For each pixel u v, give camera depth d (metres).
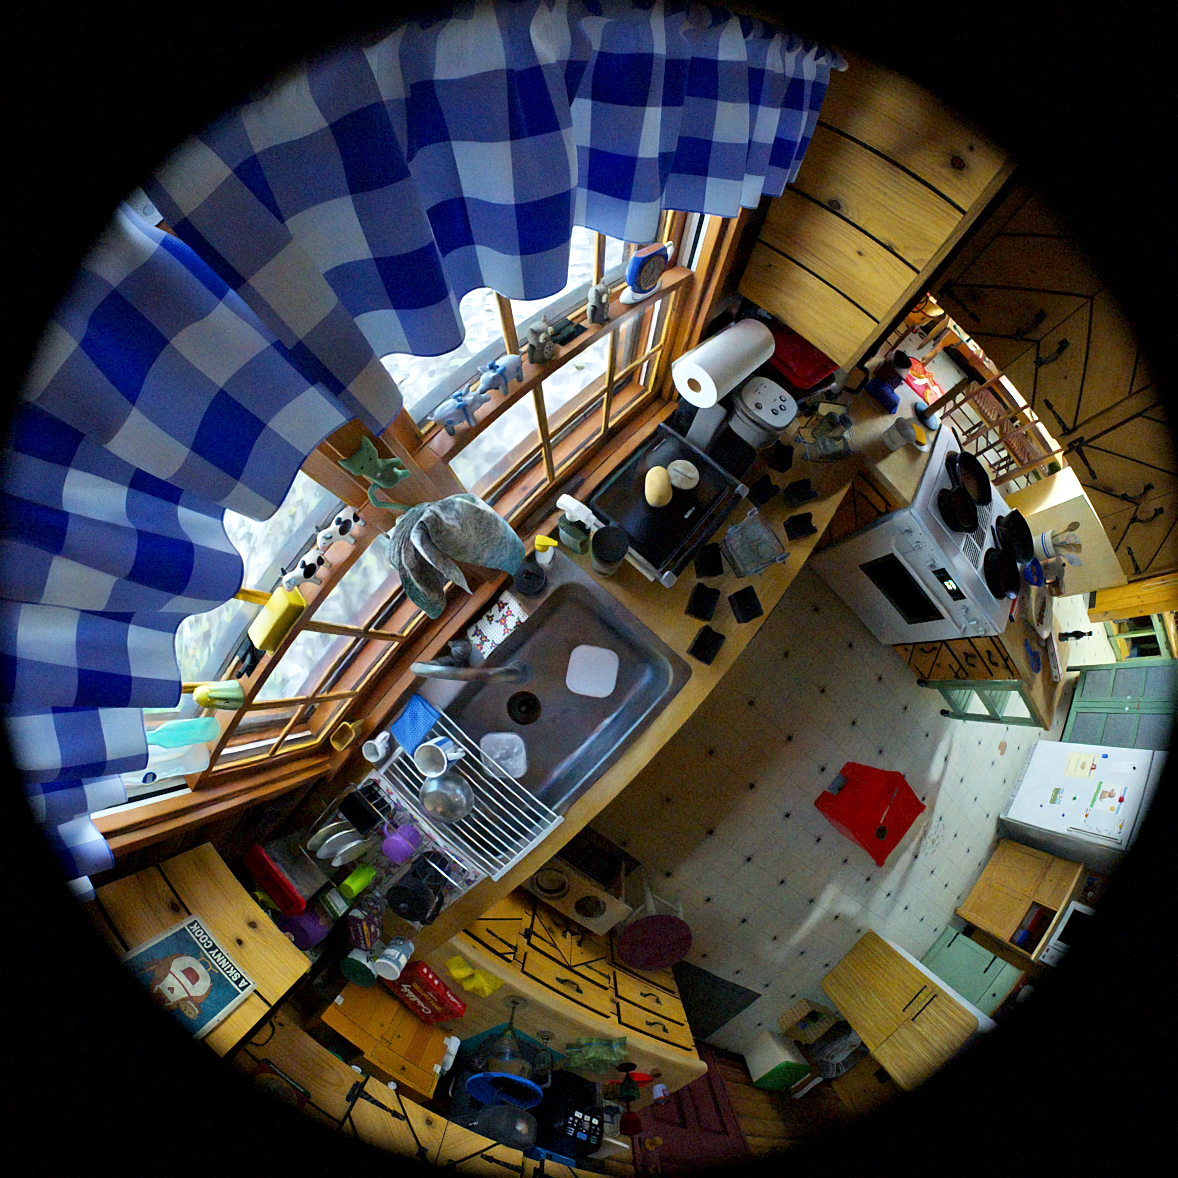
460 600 0.946
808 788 1.749
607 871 1.656
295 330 0.128
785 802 1.735
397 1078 0.416
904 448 1.154
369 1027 0.539
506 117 0.106
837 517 1.506
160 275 0.062
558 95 0.103
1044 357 0.467
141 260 0.050
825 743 1.799
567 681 1.104
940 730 1.798
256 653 0.453
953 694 1.653
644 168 0.188
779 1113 0.740
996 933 1.014
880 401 1.186
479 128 0.111
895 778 1.351
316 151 0.077
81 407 0.060
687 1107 0.755
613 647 1.191
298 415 0.194
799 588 1.968
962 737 1.782
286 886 0.609
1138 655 1.572
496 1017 0.733
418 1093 0.402
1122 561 0.502
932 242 0.329
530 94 0.101
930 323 2.420
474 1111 0.438
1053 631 1.029
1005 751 1.743
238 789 0.500
